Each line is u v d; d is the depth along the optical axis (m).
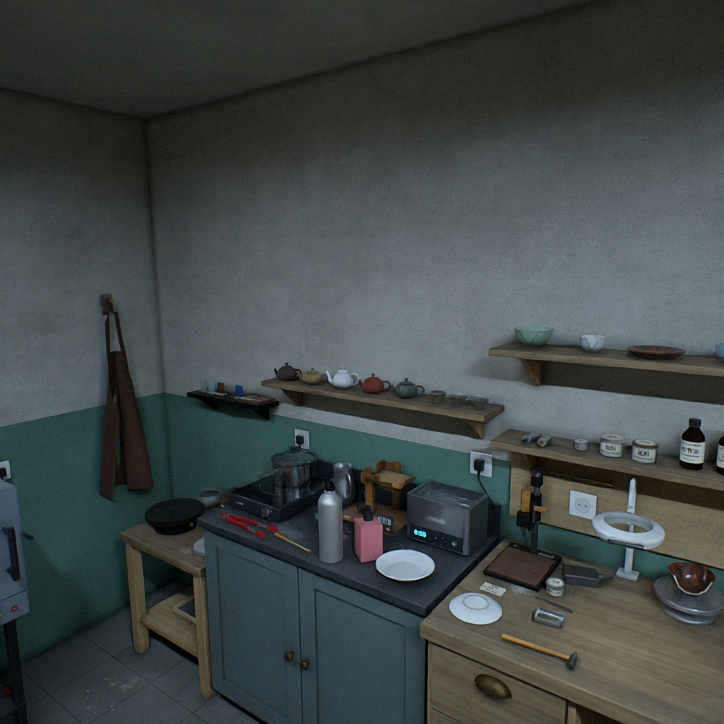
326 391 2.266
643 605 1.659
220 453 2.988
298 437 2.588
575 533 1.927
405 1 1.657
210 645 2.364
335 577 1.855
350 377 2.291
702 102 1.549
